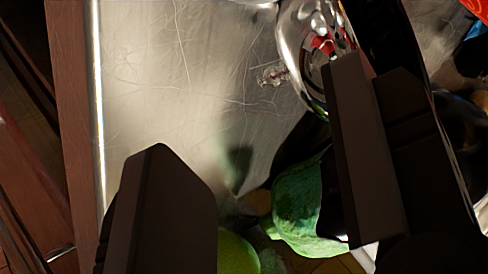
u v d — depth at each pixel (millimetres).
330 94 82
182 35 209
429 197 66
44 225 686
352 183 69
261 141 315
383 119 79
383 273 58
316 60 200
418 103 77
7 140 659
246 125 290
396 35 184
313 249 340
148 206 92
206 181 305
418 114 76
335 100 81
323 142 356
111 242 89
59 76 222
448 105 321
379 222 63
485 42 431
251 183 347
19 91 655
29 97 651
